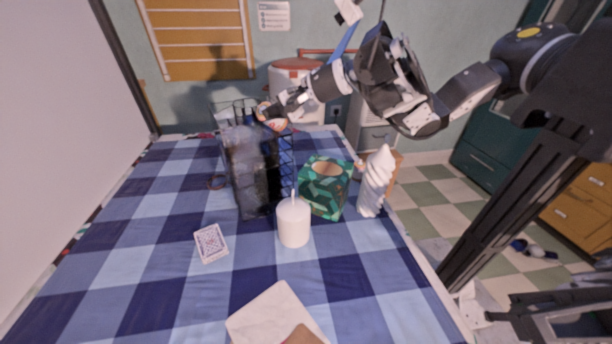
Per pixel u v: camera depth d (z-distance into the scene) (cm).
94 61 65.9
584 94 30.9
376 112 39.5
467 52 158.7
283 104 32.5
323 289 43.9
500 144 167.2
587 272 26.4
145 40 124.6
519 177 42.8
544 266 134.1
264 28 129.7
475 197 183.0
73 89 57.9
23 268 43.1
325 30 135.8
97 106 65.5
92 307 41.1
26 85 46.6
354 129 151.2
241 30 127.5
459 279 60.9
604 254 28.4
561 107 33.5
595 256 29.1
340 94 34.2
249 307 41.0
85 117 60.8
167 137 95.2
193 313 40.4
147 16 115.4
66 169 53.9
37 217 46.4
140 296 42.7
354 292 43.4
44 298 42.4
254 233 54.7
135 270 46.9
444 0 136.2
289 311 40.6
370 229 55.8
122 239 53.2
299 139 93.9
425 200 179.9
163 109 149.1
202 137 95.2
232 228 55.9
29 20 48.4
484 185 183.2
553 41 35.9
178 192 66.8
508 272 131.1
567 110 32.8
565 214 139.0
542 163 38.9
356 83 35.4
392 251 50.8
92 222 57.4
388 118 42.7
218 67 137.3
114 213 59.9
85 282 44.9
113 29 71.5
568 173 37.8
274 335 37.5
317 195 55.0
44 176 48.6
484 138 179.2
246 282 45.0
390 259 49.2
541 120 42.0
